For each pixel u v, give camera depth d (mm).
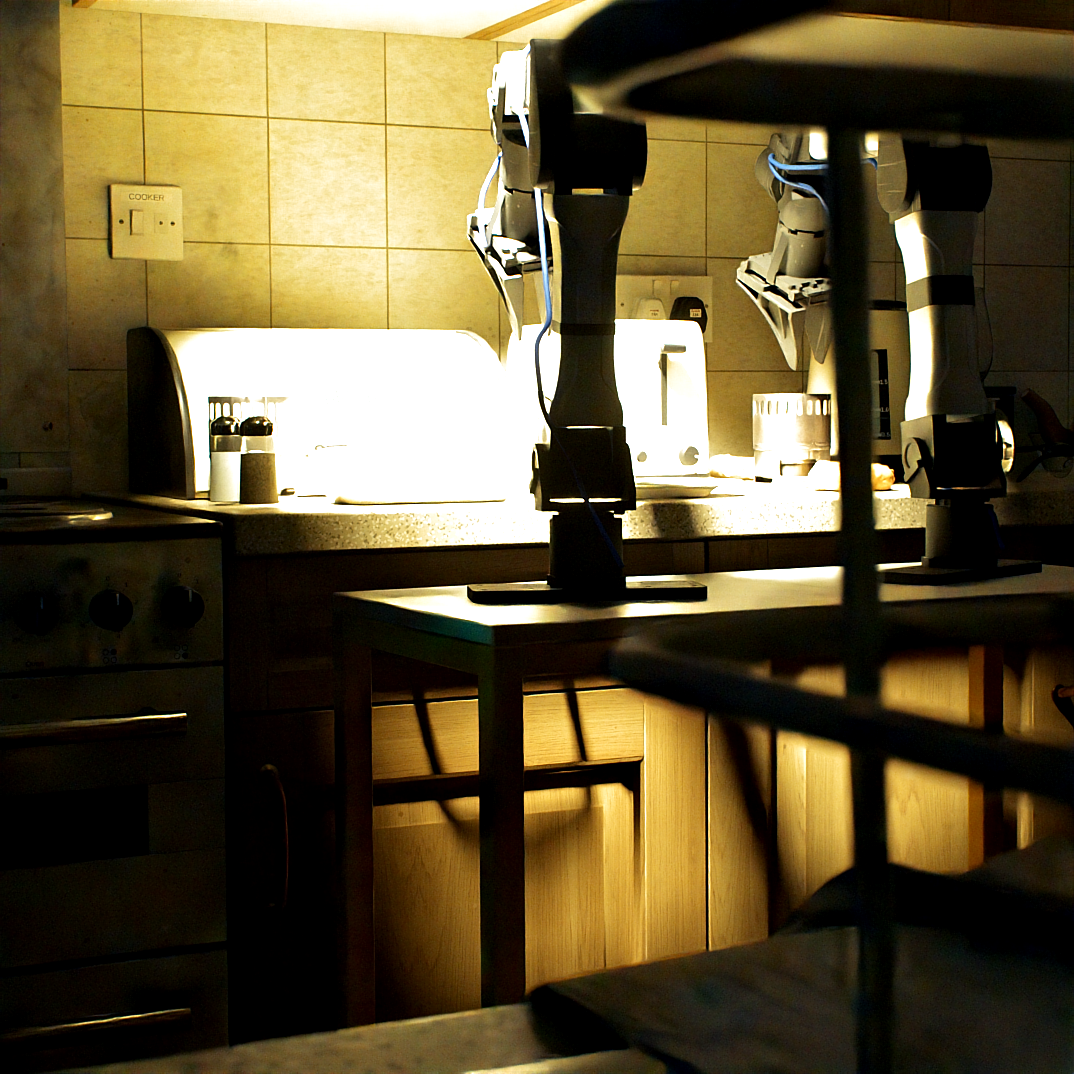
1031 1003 291
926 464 1913
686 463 2301
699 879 2077
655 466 2293
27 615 1725
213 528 1809
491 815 1539
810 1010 293
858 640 184
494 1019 310
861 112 184
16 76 2310
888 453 2492
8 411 2323
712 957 321
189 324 2412
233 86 2422
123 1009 1793
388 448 1984
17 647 1744
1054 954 319
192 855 1813
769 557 2096
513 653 1537
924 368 1938
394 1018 1942
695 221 2697
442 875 1956
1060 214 2952
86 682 1765
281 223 2455
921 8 2448
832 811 2144
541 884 2002
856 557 184
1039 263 2940
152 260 2390
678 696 151
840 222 184
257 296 2446
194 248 2411
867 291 186
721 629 179
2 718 1736
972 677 2143
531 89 1714
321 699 1895
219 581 1818
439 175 2539
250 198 2437
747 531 2044
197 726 1809
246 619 1860
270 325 2455
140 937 1796
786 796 2124
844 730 131
